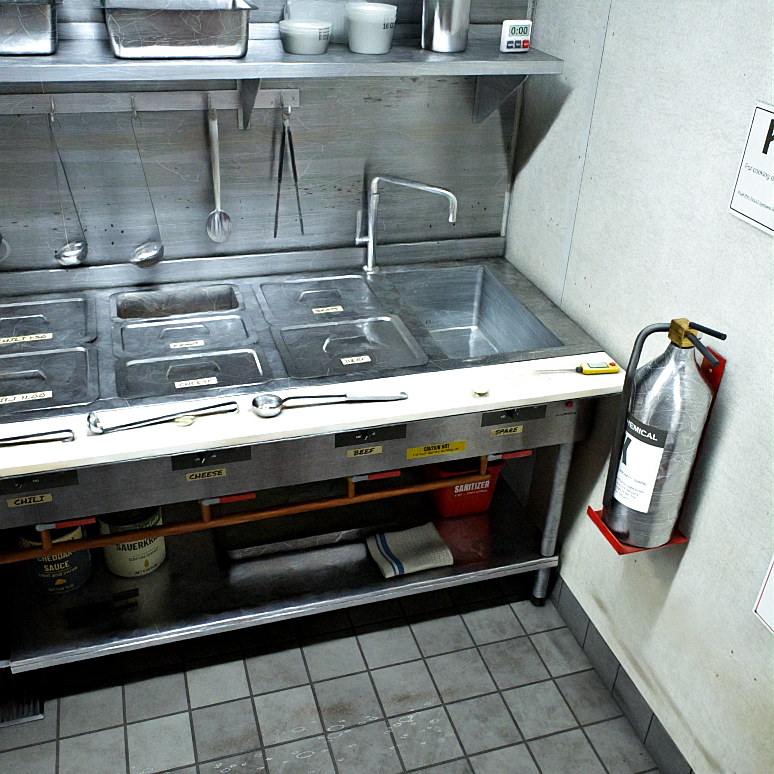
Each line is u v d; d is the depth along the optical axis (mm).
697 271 1677
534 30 2185
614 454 1705
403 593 2245
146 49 1711
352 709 2133
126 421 1667
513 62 1917
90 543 1955
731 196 1554
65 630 2052
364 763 2005
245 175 2165
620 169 1889
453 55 1938
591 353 2003
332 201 2273
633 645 2078
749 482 1604
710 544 1740
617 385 1881
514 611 2447
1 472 1526
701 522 1760
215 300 2232
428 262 2432
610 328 2007
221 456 1837
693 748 1885
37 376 1800
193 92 2022
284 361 1891
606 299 2008
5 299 2101
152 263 2112
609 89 1893
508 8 2154
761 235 1497
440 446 2013
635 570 2028
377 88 2155
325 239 2322
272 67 1764
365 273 2332
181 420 1662
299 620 2379
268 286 2244
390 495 2160
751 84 1477
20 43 1681
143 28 1686
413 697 2173
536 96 2216
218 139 2099
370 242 2312
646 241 1828
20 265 2107
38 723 2056
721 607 1730
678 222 1715
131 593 2115
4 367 1823
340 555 2324
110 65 1669
